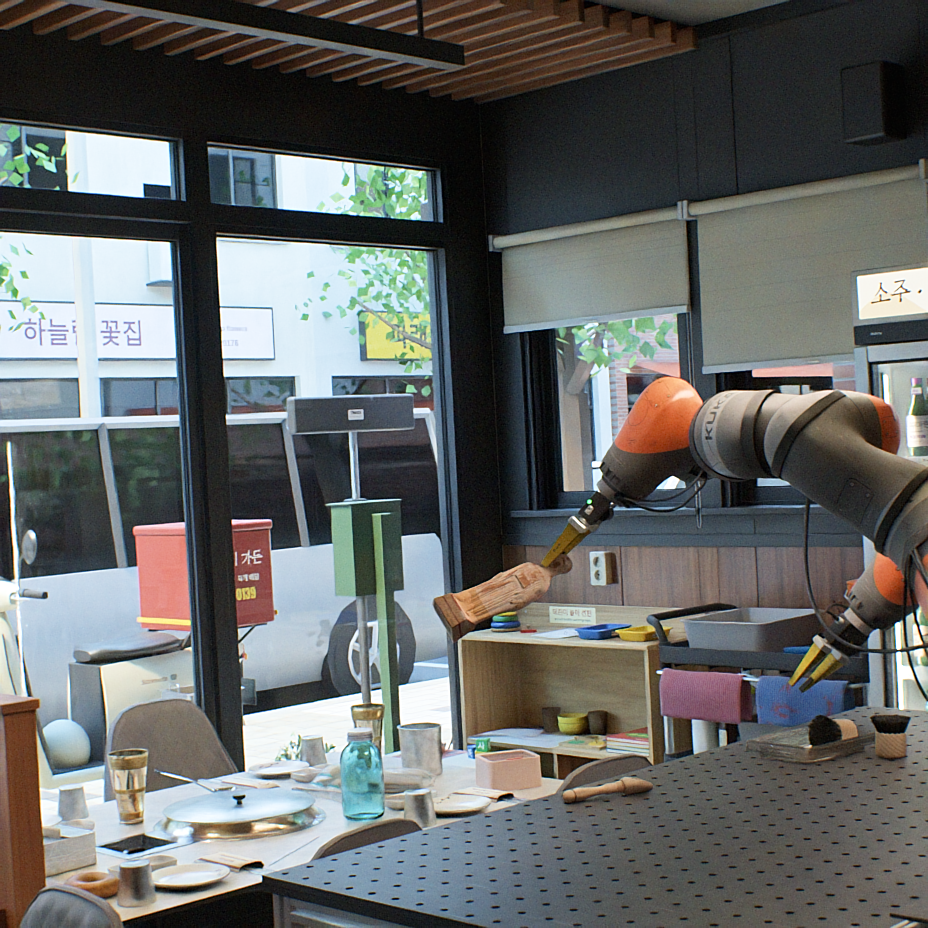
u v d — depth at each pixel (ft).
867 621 9.496
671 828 8.991
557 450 20.439
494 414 20.609
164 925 10.386
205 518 17.483
